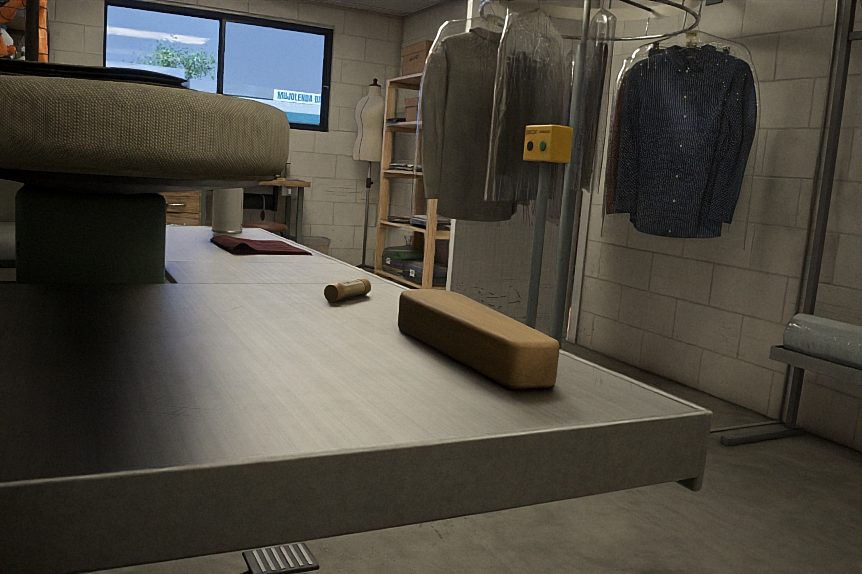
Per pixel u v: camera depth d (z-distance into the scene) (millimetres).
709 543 1969
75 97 415
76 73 492
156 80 514
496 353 571
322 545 1818
